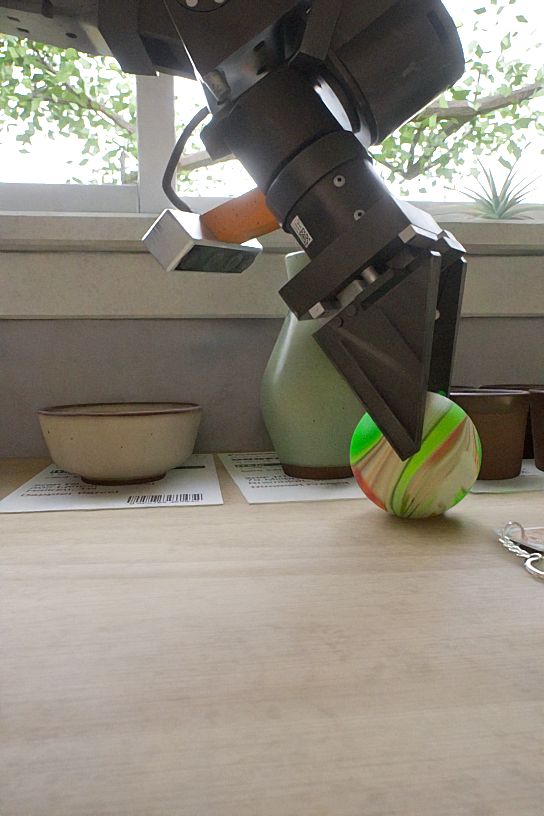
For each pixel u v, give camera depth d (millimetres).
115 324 617
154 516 367
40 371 611
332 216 329
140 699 168
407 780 134
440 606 228
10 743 149
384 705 163
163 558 288
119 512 378
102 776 137
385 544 305
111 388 621
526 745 146
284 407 455
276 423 466
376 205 297
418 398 317
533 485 436
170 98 657
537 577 257
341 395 445
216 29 321
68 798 130
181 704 165
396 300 314
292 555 290
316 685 174
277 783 134
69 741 150
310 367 449
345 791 131
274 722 156
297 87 338
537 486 432
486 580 254
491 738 149
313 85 364
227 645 199
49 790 133
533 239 620
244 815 124
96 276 598
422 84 337
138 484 459
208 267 384
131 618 221
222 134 360
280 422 462
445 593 241
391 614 222
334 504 392
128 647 199
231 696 169
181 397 631
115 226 568
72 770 139
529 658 188
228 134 353
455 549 296
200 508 386
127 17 330
